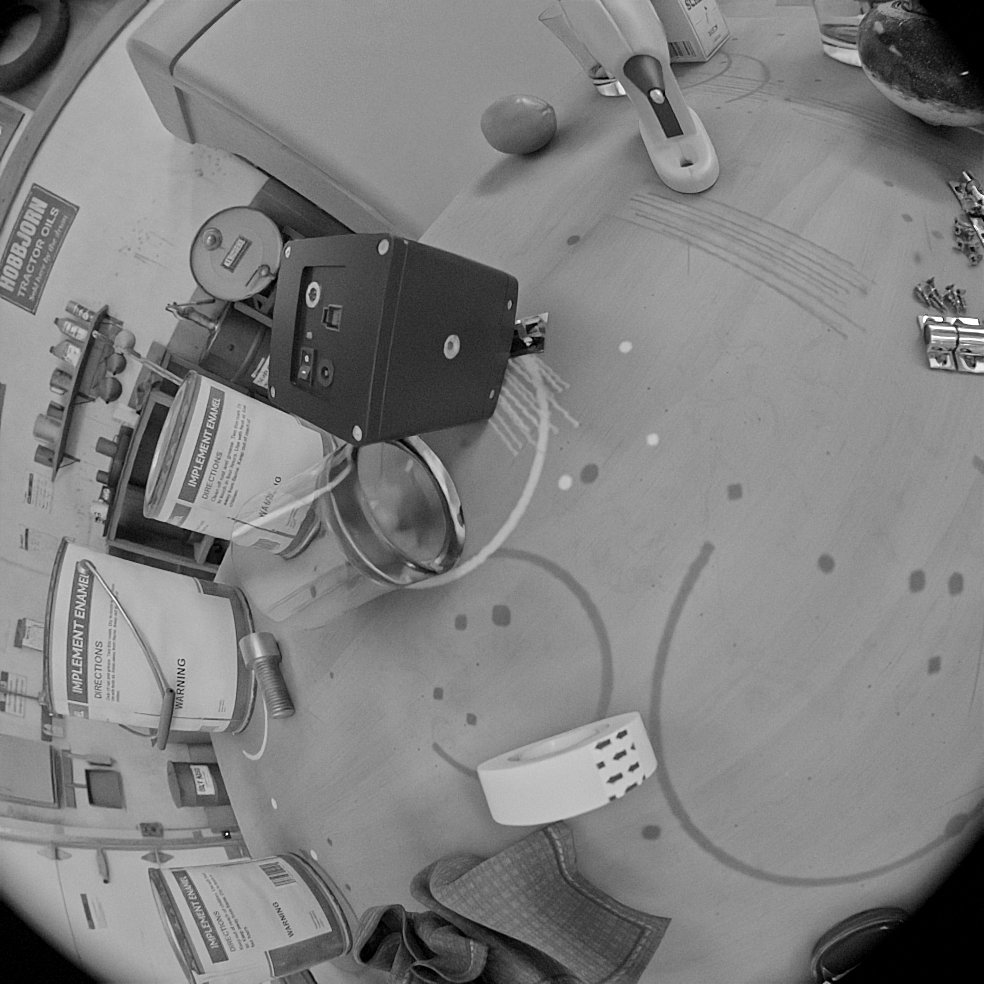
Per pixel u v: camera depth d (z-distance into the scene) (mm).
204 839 1168
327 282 142
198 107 474
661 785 98
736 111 155
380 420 142
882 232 90
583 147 238
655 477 145
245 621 307
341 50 414
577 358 186
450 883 92
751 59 151
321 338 149
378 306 125
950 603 53
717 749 92
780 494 110
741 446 125
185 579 301
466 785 144
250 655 245
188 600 276
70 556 206
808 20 108
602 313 184
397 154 586
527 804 78
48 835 499
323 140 507
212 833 1284
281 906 124
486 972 61
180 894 93
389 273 120
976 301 56
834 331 106
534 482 179
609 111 235
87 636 180
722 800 81
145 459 1944
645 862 84
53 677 147
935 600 58
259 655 246
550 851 95
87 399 1551
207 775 1433
